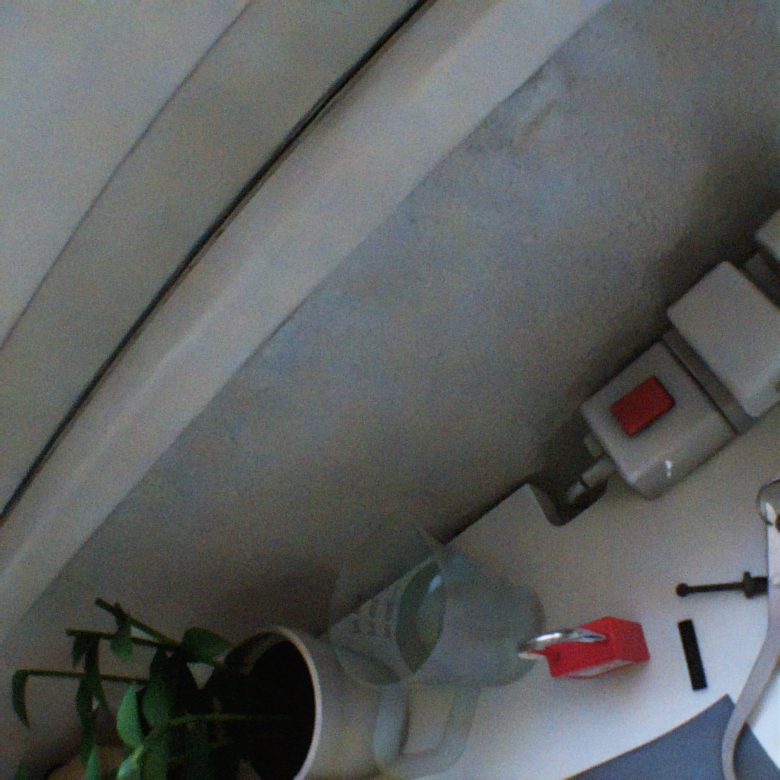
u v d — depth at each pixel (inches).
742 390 10.24
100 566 14.09
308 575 16.94
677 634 11.99
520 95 9.15
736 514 12.11
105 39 6.39
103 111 6.97
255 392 11.80
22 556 10.70
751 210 12.28
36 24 5.99
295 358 11.52
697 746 10.73
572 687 13.03
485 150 9.67
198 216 9.20
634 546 13.40
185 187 8.81
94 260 9.12
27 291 8.26
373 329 11.59
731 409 11.73
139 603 15.64
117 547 13.77
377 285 10.93
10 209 7.38
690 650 11.40
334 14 7.71
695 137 10.57
